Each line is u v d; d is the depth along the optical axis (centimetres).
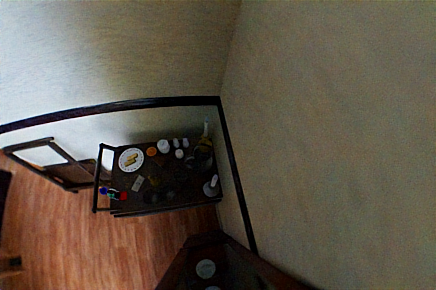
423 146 6.8
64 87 33.7
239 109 45.7
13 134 33.1
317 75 15.9
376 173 11.0
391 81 8.2
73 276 69.3
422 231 6.7
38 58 20.1
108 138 72.3
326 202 17.6
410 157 7.9
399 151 8.7
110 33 27.4
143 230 110.2
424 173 6.9
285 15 17.8
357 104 11.9
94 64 33.2
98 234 93.8
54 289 56.0
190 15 31.7
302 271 22.8
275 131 27.9
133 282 88.1
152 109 65.1
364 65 10.0
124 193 60.8
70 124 50.0
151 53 39.3
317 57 15.1
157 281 95.3
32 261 55.5
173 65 46.9
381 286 9.3
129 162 66.2
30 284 45.8
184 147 81.1
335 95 14.2
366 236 11.9
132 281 88.1
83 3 16.6
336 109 14.5
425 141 6.6
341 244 15.1
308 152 20.2
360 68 10.5
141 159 69.6
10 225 54.6
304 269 22.3
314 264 19.8
